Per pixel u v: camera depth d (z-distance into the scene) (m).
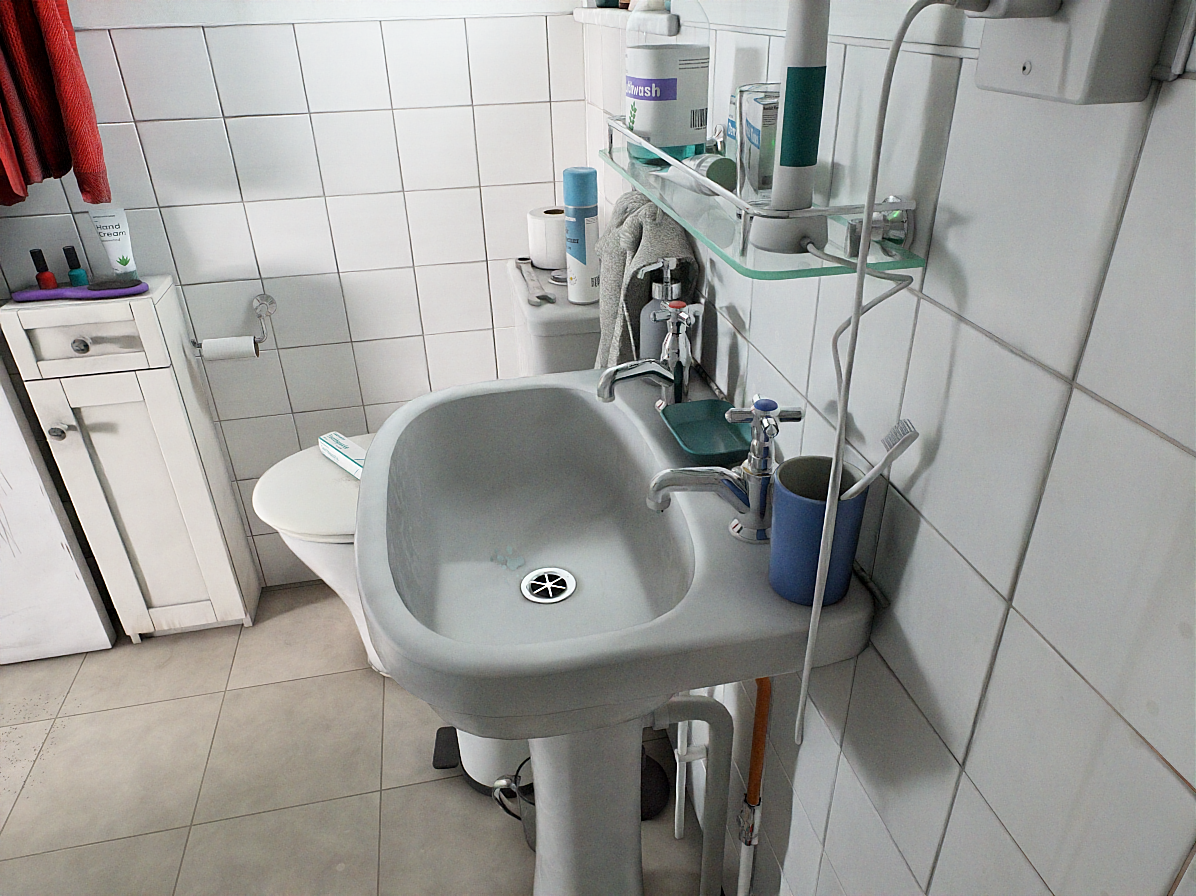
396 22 1.518
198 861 1.396
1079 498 0.452
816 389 0.762
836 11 0.644
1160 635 0.409
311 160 1.600
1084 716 0.469
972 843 0.598
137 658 1.830
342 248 1.692
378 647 0.681
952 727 0.606
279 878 1.365
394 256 1.721
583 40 1.595
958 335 0.541
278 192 1.616
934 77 0.533
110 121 1.500
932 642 0.618
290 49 1.504
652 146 0.743
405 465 0.973
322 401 1.841
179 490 1.694
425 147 1.632
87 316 1.495
